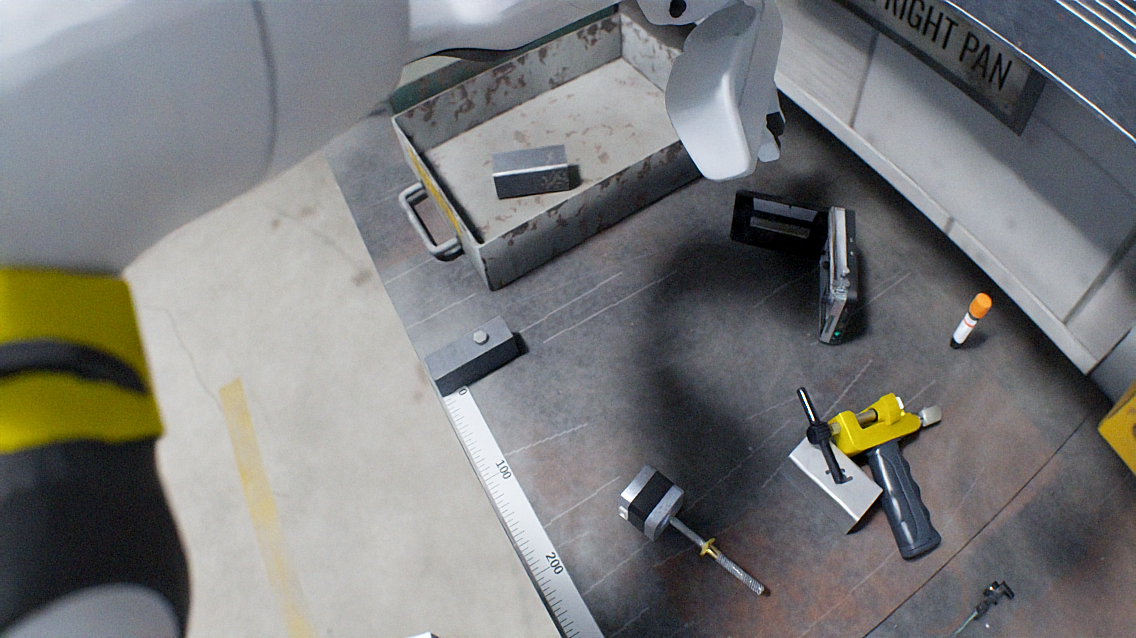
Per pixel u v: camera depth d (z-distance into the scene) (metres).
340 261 1.969
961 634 0.476
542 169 0.764
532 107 0.891
